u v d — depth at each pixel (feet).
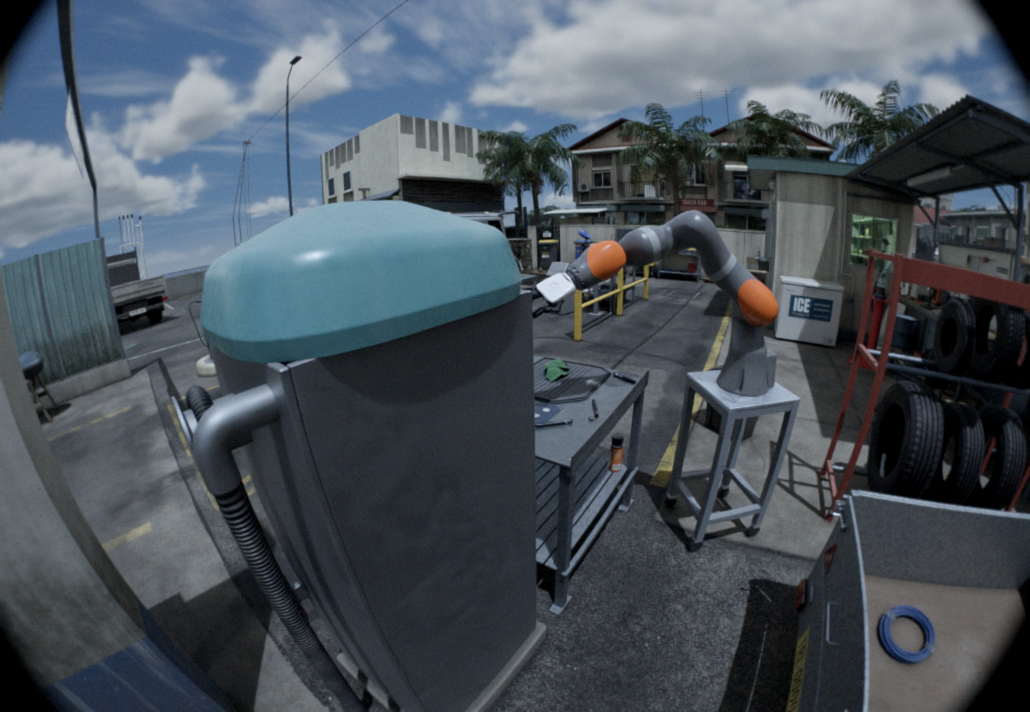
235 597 4.101
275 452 1.672
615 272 4.103
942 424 3.454
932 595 2.087
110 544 4.264
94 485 5.724
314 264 1.369
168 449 7.820
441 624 2.299
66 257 9.737
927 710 0.985
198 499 6.139
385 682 2.479
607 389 5.232
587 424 4.337
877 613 2.299
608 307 22.061
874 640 2.029
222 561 4.722
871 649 1.955
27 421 1.203
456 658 2.522
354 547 1.641
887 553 2.652
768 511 5.539
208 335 1.649
